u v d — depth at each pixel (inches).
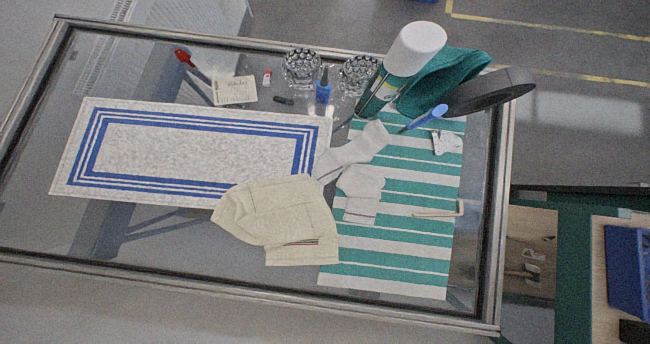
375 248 12.47
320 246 12.44
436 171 13.27
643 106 47.36
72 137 13.43
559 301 10.83
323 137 13.59
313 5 51.12
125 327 12.05
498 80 9.39
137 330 11.95
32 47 15.76
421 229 12.64
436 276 12.24
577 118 46.71
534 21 50.93
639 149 45.61
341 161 12.81
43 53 14.08
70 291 14.45
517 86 9.22
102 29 14.83
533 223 22.80
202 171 13.13
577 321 10.01
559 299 10.85
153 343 11.25
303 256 12.40
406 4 51.42
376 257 12.39
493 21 50.80
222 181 13.04
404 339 14.14
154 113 13.76
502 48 49.57
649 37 50.44
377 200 12.87
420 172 13.28
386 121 13.82
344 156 13.14
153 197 12.83
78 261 12.23
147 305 14.09
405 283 12.16
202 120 13.71
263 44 14.35
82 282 15.61
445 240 12.59
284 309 15.62
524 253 22.24
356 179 12.82
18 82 15.47
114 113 13.73
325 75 10.47
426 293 12.08
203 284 11.75
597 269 10.21
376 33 49.94
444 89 12.02
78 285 15.20
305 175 13.06
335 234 12.50
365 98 11.09
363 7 51.15
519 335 16.30
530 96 47.52
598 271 10.19
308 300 11.63
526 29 50.52
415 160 13.42
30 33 15.49
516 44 49.79
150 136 13.49
